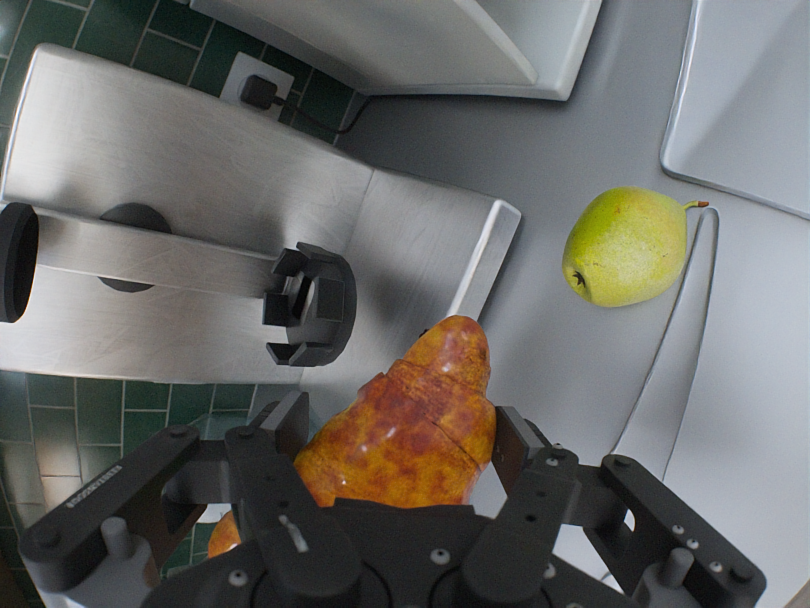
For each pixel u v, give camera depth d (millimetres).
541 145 273
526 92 259
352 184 344
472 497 277
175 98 218
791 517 116
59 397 389
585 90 246
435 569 53
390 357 297
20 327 199
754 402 148
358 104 485
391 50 277
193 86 366
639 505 69
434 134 364
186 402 531
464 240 257
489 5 284
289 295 312
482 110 321
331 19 249
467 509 72
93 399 426
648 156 210
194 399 539
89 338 241
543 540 53
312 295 282
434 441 116
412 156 385
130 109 201
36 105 156
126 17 280
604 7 233
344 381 338
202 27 339
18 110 150
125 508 54
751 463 143
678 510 63
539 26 243
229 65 381
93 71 173
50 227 178
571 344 239
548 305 256
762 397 145
